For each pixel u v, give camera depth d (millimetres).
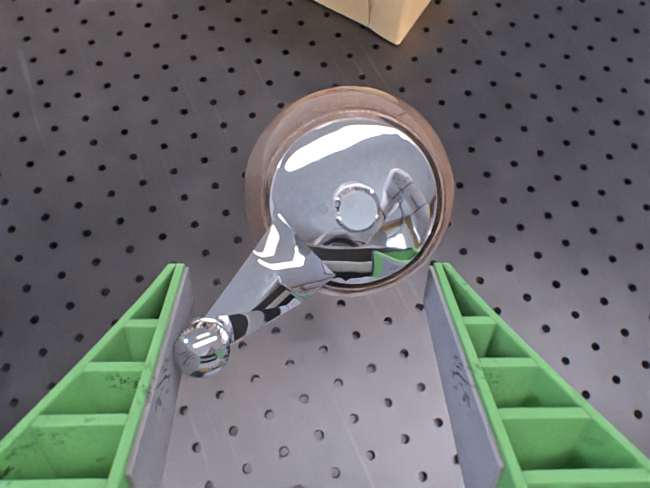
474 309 132
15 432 97
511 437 106
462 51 488
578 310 400
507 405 122
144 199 425
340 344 386
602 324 396
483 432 103
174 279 136
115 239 412
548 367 113
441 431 365
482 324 125
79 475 110
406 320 394
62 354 378
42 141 442
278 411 368
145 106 457
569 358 386
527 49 491
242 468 354
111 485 89
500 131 457
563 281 408
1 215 417
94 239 411
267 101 462
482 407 105
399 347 386
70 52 477
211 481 361
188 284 142
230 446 359
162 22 492
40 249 407
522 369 114
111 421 100
